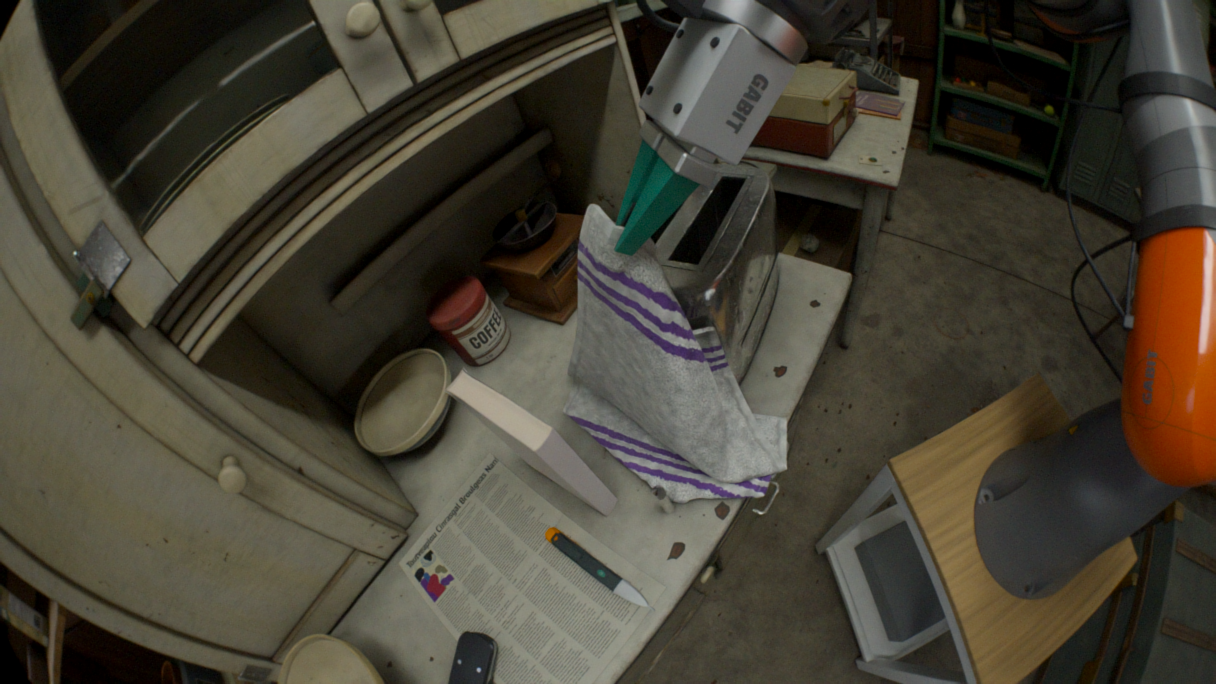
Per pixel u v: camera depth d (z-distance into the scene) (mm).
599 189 755
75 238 91
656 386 336
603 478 459
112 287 131
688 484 406
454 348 607
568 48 422
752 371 500
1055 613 237
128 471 155
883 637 673
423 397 613
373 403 577
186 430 206
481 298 580
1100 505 184
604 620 349
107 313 132
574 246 637
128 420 157
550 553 411
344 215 525
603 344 364
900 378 1256
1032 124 1653
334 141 270
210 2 162
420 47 278
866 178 855
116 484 141
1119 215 1173
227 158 189
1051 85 1307
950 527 392
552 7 359
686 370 312
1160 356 105
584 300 335
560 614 361
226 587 243
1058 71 1233
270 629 290
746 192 435
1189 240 76
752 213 404
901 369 1276
